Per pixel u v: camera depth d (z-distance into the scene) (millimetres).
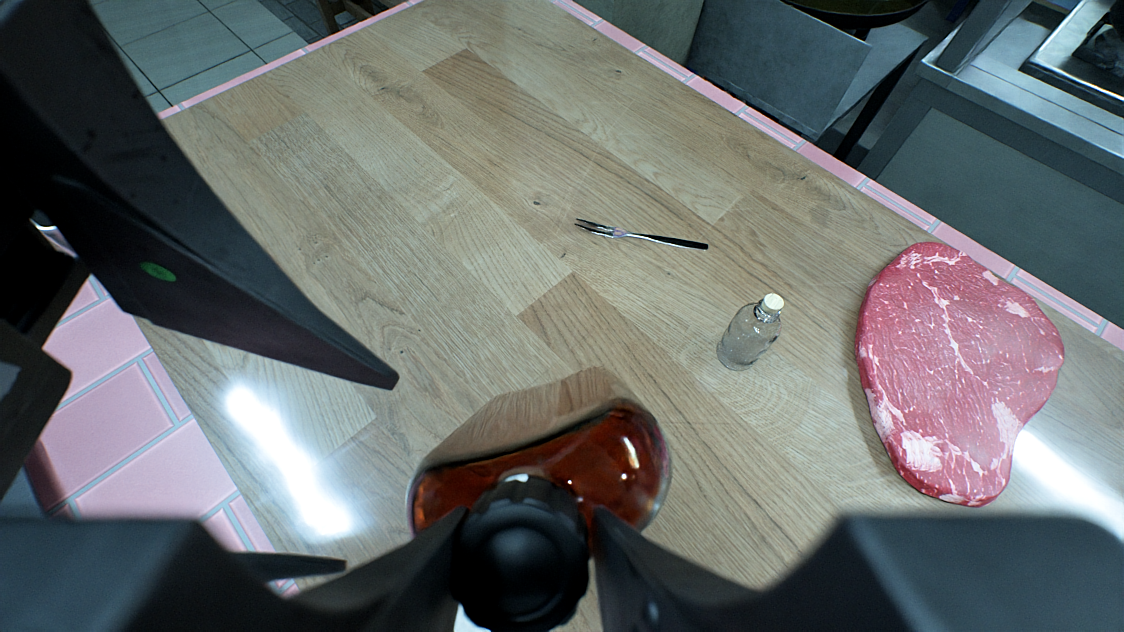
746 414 463
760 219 580
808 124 1090
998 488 416
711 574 81
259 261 118
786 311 519
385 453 440
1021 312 502
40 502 395
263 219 568
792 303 524
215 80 2064
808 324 512
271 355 152
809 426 458
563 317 511
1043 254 851
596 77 704
